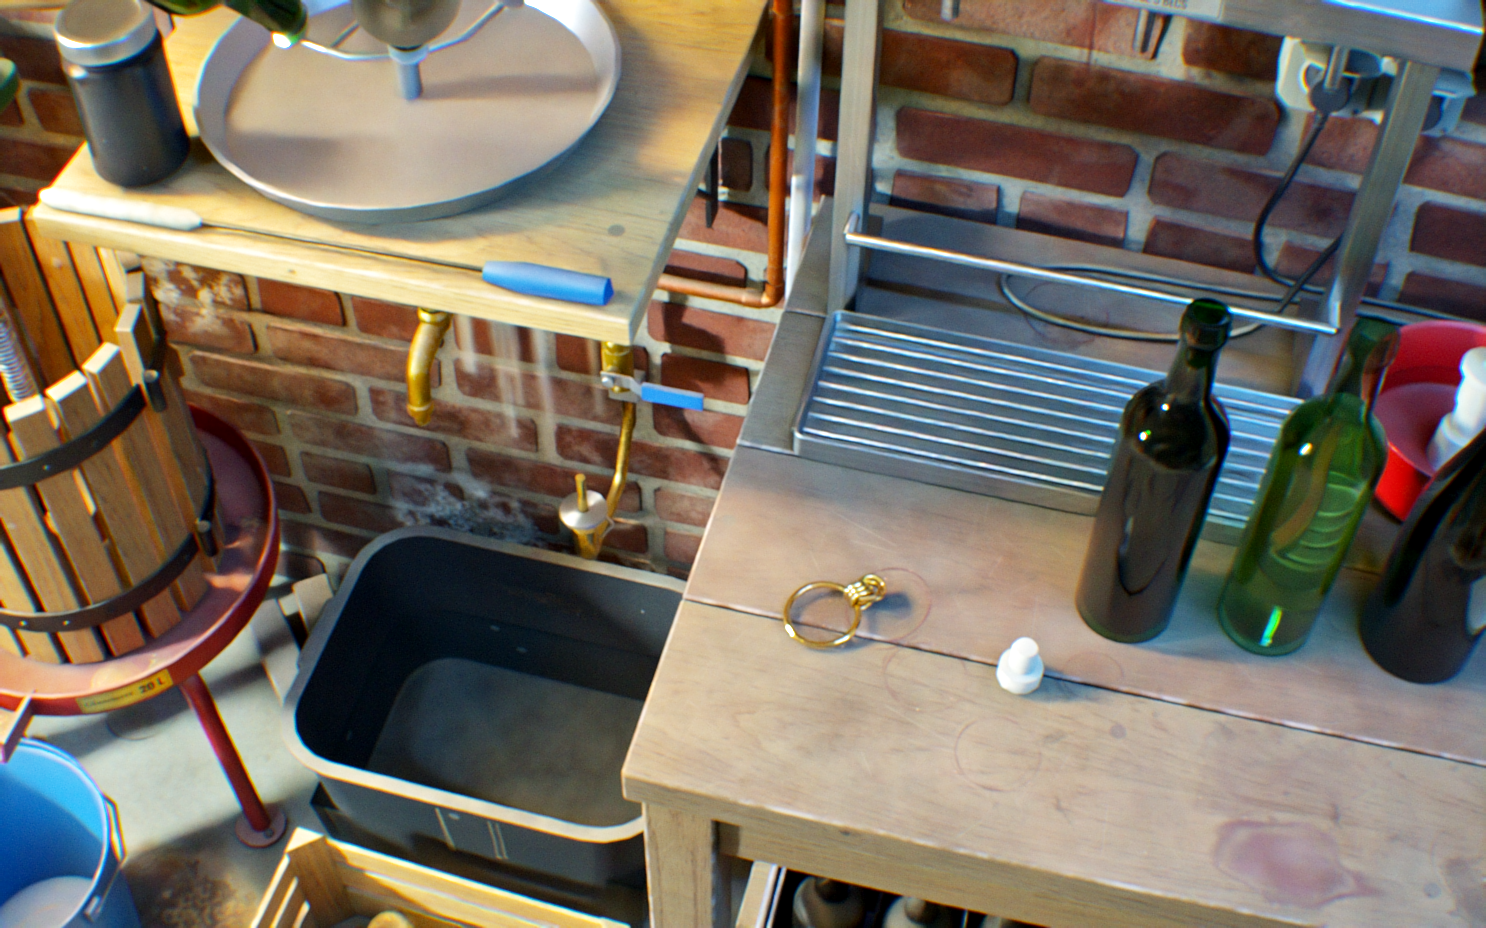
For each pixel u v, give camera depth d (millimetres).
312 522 2236
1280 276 1480
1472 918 1102
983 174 1532
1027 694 1221
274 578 2356
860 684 1227
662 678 1230
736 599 1274
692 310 1755
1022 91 1454
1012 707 1214
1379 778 1173
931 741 1196
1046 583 1283
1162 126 1436
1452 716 1205
